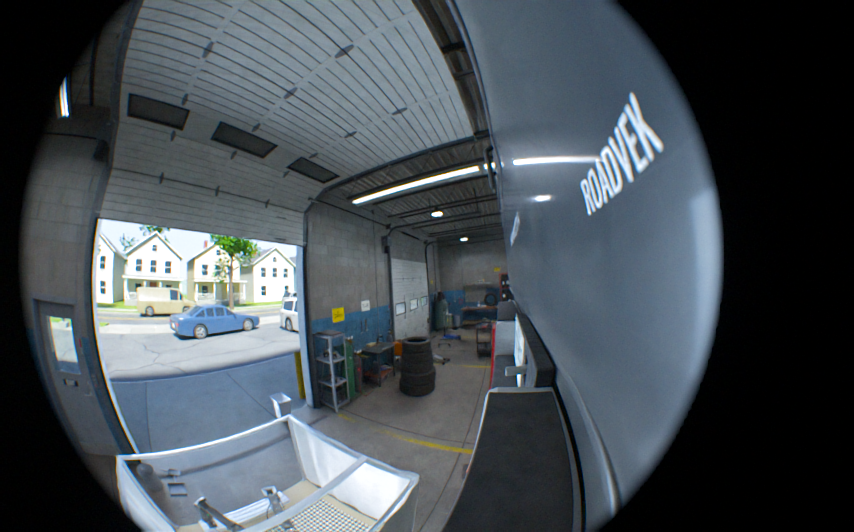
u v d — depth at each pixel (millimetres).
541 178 162
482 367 4509
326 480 943
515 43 82
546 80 73
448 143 2252
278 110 1583
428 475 1582
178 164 1704
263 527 251
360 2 662
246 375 4430
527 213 273
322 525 596
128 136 974
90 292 824
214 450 1601
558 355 142
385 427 2721
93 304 850
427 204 5981
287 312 10093
